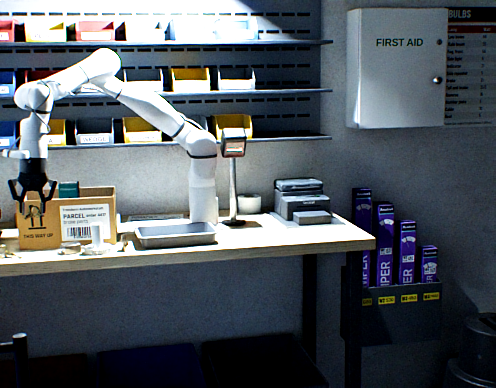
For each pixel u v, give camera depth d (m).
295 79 2.601
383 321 2.740
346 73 2.644
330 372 2.887
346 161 2.721
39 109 1.820
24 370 1.071
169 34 2.472
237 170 2.636
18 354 1.064
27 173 1.865
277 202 2.499
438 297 2.770
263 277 2.742
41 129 1.844
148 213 2.596
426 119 2.597
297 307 2.798
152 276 2.646
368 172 2.750
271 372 2.749
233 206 2.378
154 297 2.664
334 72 2.641
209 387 2.583
